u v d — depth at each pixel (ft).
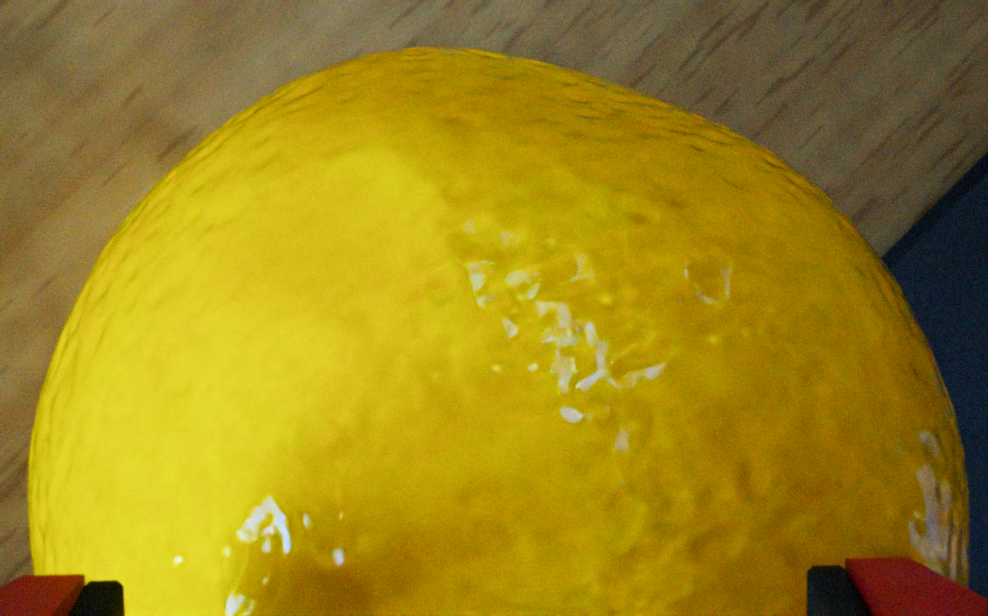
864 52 0.631
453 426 0.374
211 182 0.428
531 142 0.413
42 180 0.538
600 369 0.376
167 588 0.392
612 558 0.370
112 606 0.348
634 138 0.425
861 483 0.395
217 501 0.386
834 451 0.392
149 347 0.407
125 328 0.415
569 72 0.469
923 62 0.641
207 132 0.552
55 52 0.529
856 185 0.644
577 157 0.410
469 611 0.370
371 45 0.564
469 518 0.371
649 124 0.440
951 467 0.427
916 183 0.654
